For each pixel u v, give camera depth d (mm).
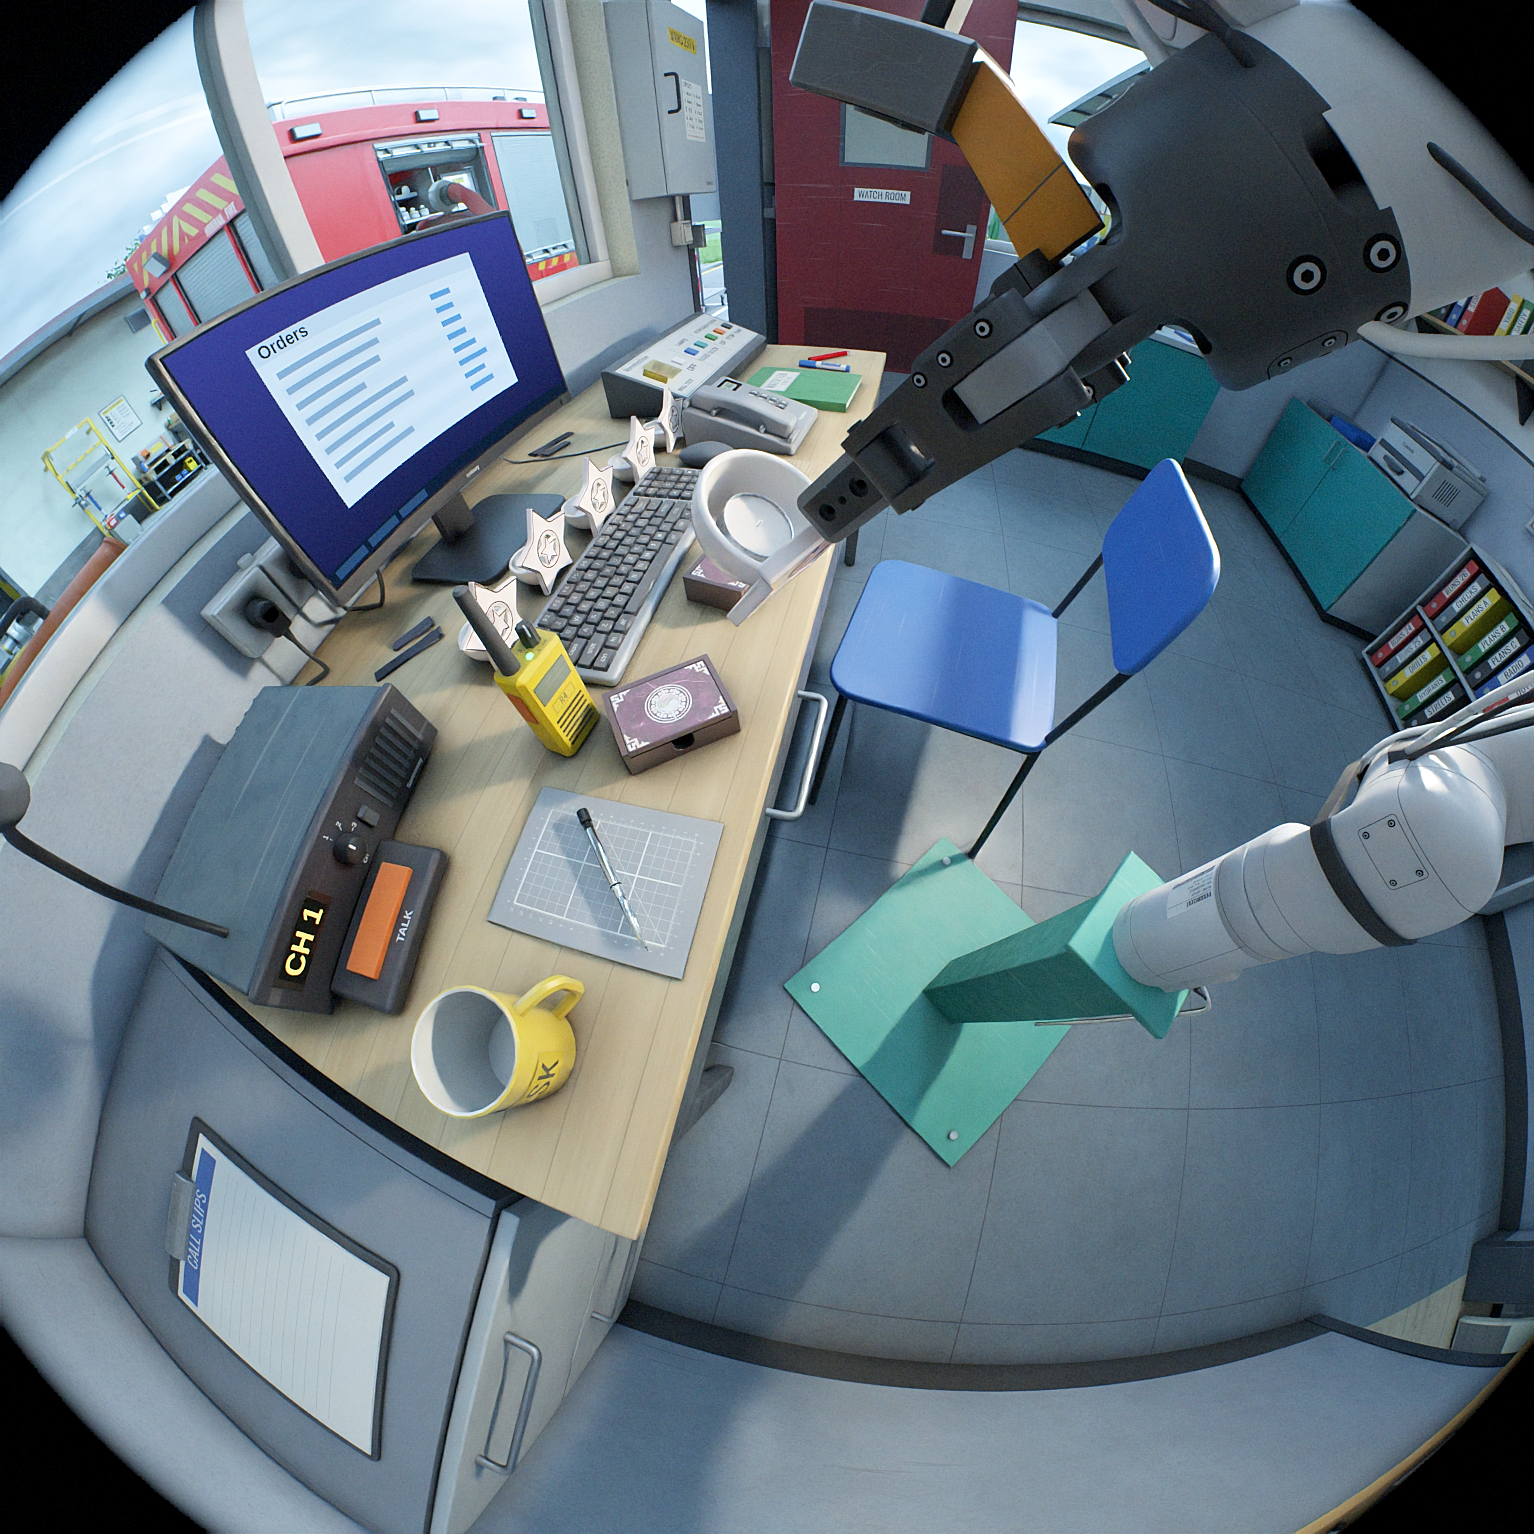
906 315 1911
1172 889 338
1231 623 1578
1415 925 140
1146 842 1136
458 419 495
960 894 1085
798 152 1316
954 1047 916
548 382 616
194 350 191
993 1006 697
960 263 1627
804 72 55
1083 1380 476
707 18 795
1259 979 919
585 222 863
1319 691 1399
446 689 500
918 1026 943
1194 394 1631
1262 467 1936
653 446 764
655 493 649
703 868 389
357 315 316
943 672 848
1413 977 824
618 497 687
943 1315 638
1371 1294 396
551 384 623
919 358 100
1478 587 841
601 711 475
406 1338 200
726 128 1246
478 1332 219
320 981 305
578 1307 399
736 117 1198
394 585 616
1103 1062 878
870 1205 772
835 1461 332
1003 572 1686
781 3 725
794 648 509
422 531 690
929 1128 835
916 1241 727
